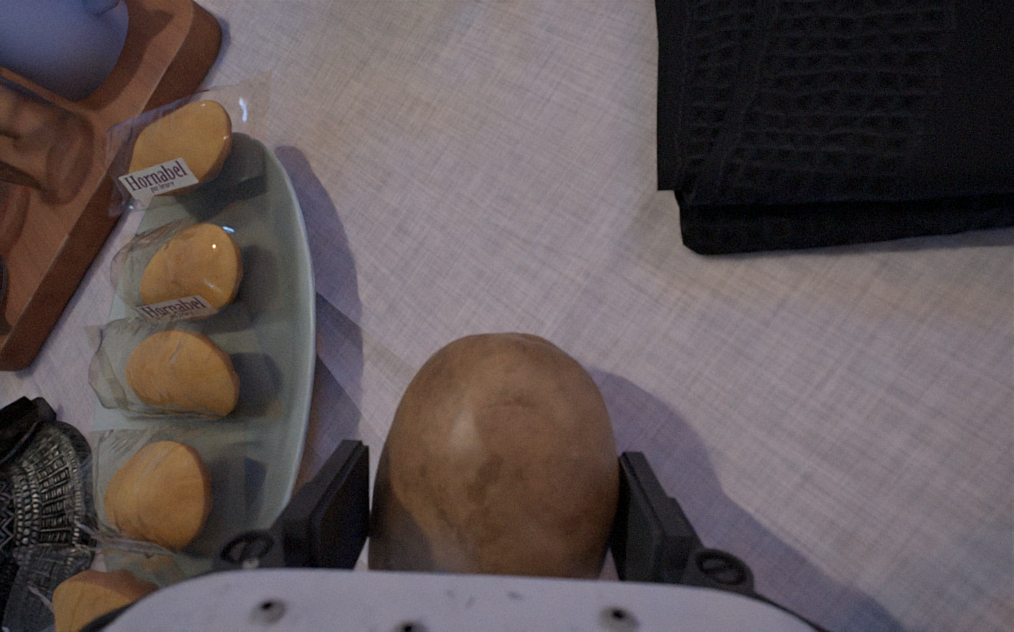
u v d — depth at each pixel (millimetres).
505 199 199
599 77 191
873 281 144
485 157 207
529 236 192
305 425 194
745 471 148
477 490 111
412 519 120
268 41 281
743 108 144
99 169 292
